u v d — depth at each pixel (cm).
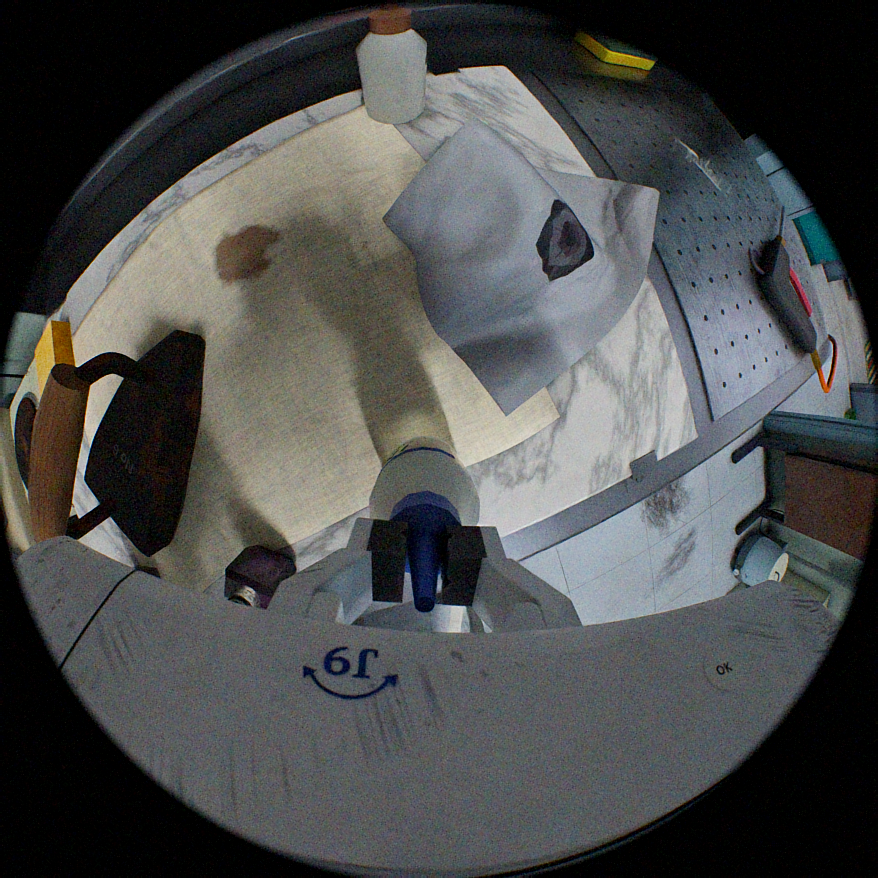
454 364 19.3
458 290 15.8
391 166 17.3
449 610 92.7
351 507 20.1
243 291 18.1
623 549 120.2
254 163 16.6
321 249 18.0
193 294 17.8
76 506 19.3
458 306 16.2
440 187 13.2
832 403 119.3
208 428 19.1
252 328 18.5
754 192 18.4
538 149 17.4
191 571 20.3
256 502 19.8
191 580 20.4
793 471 88.4
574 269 16.1
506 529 20.8
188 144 16.4
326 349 18.9
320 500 20.0
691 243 19.5
